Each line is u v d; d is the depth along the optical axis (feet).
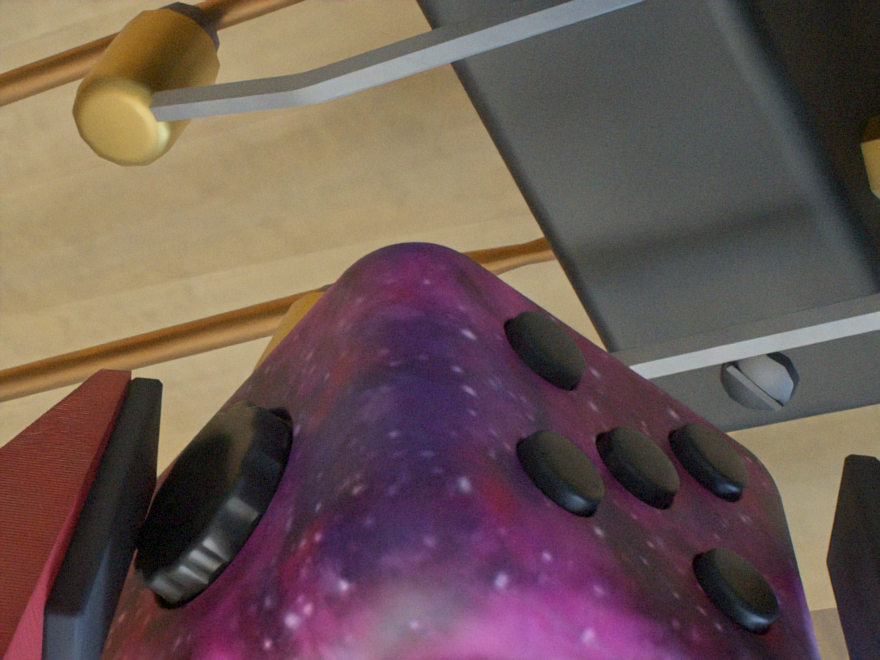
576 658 0.429
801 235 0.725
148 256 1.007
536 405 0.463
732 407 0.774
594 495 0.442
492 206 0.919
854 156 0.727
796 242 0.727
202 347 0.897
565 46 0.720
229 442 0.479
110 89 0.768
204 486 0.484
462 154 0.910
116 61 0.774
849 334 0.683
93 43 0.839
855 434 0.912
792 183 0.716
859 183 0.727
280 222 0.966
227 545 0.464
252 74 0.929
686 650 0.435
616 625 0.431
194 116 0.753
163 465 1.077
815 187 0.715
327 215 0.954
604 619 0.430
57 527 0.433
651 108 0.721
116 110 0.771
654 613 0.435
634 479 0.461
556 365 0.473
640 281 0.759
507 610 0.425
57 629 0.422
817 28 0.724
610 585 0.433
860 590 0.462
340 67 0.703
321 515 0.438
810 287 0.735
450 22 0.732
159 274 1.010
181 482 0.492
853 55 0.741
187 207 0.982
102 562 0.441
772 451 0.933
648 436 0.484
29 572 0.414
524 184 0.757
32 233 1.026
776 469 0.937
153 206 0.989
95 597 0.436
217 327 0.889
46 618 0.422
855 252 0.724
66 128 0.984
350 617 0.430
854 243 0.723
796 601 0.472
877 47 0.756
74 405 0.494
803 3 0.720
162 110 0.762
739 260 0.739
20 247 1.034
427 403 0.446
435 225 0.935
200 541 0.464
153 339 0.909
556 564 0.429
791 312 0.743
